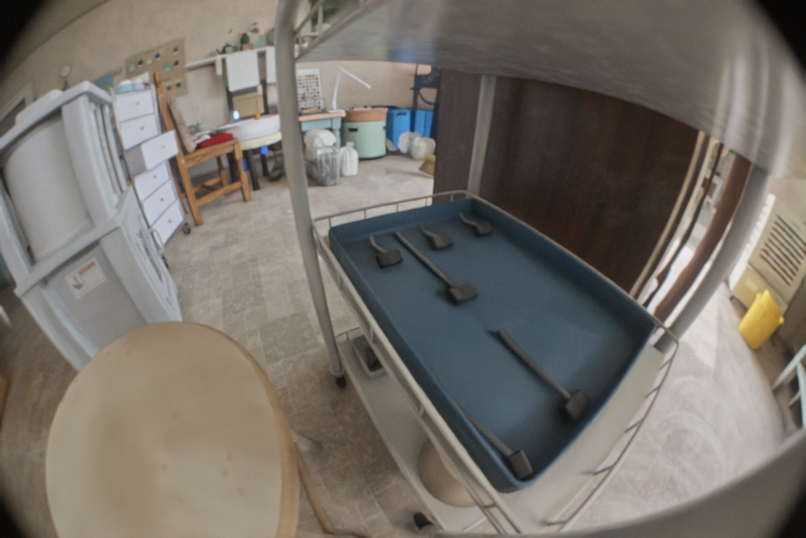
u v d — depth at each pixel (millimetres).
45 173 205
